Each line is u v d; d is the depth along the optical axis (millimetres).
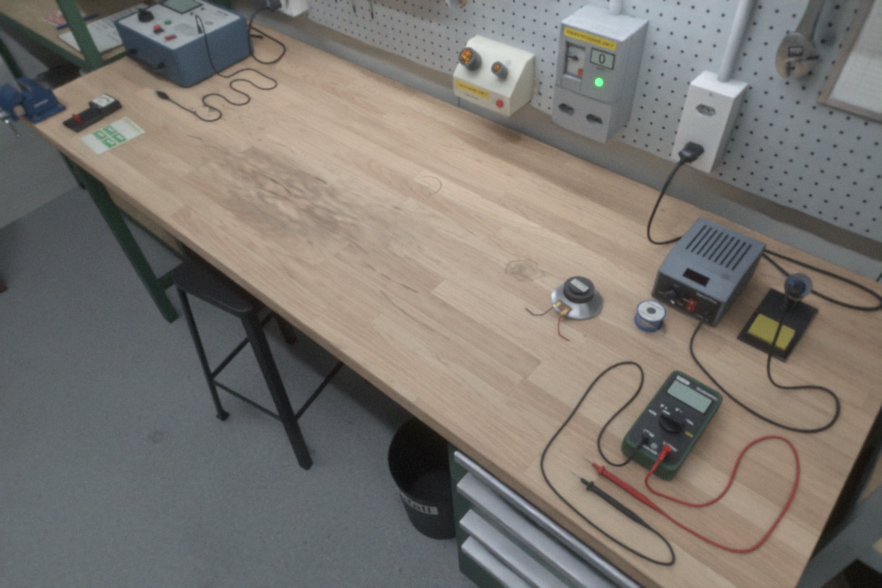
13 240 2704
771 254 1170
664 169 1295
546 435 952
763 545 828
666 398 946
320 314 1138
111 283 2497
